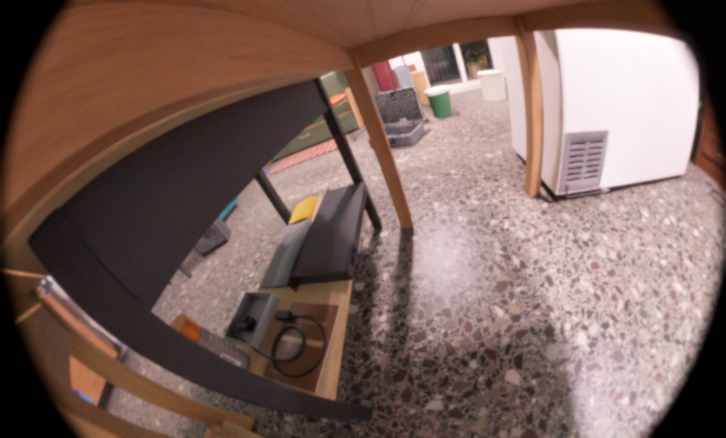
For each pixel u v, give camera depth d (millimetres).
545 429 211
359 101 659
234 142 274
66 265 53
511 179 944
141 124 59
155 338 108
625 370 177
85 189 80
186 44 69
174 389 558
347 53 550
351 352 594
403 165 1467
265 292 547
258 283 1014
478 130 1523
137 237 126
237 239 1510
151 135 137
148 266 131
